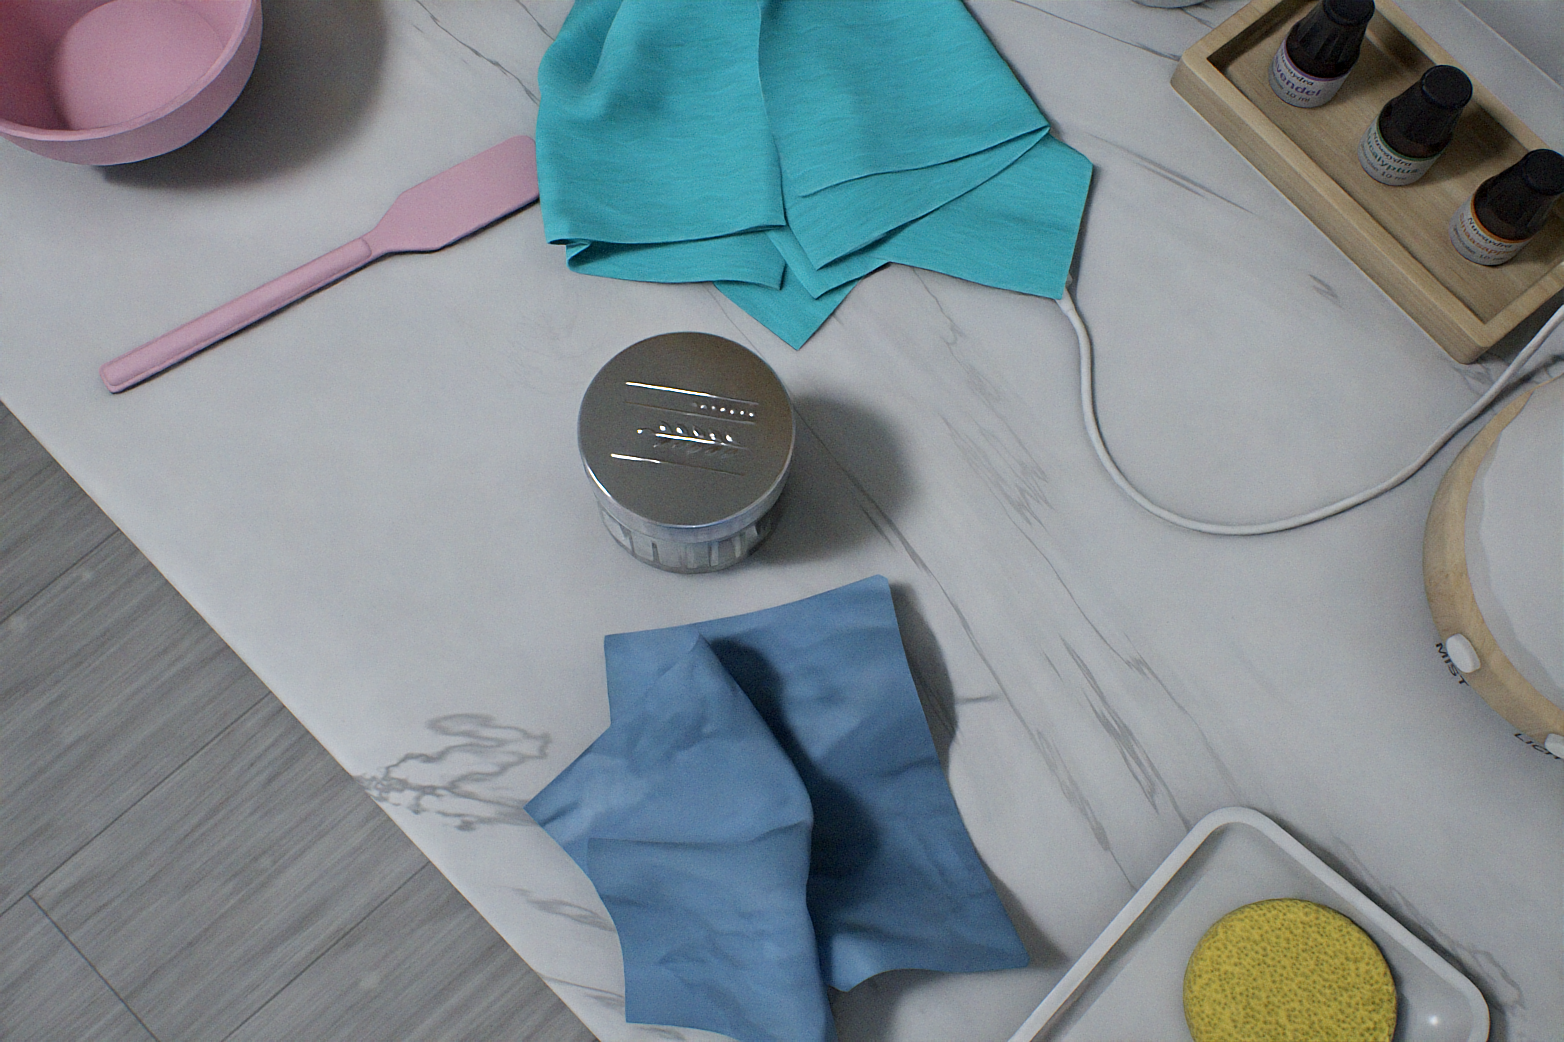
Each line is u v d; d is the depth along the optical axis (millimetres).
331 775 1502
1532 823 620
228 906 1472
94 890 1472
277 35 685
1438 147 666
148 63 675
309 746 1508
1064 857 612
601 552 636
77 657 1522
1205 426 654
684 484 567
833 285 658
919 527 641
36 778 1495
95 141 609
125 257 660
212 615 626
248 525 635
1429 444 654
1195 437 653
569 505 640
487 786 614
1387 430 655
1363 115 681
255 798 1495
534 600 631
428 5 690
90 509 1556
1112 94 688
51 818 1486
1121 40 694
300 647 624
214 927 1467
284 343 653
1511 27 689
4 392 646
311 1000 1454
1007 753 621
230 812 1492
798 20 663
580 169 654
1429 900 612
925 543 640
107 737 1505
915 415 652
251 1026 1448
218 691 1518
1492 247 649
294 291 652
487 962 1466
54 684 1515
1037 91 687
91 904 1469
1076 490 646
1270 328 665
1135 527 643
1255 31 687
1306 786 621
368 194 669
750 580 635
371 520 637
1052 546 641
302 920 1471
